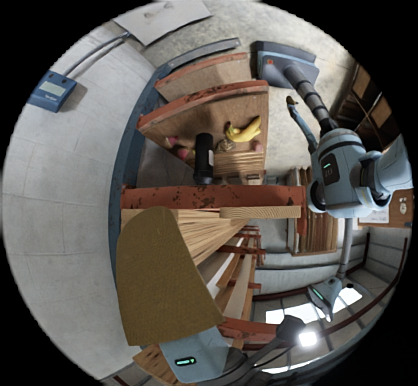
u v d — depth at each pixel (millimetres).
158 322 61
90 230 395
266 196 234
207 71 424
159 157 865
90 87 236
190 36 317
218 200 275
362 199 183
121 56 273
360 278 1484
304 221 197
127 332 51
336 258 2806
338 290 248
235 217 203
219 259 984
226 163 844
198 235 384
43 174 163
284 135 1642
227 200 267
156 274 94
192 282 85
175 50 454
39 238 136
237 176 1161
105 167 474
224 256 1062
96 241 417
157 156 844
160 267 99
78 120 266
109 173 500
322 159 407
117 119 483
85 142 341
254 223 4324
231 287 1093
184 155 653
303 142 1682
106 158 472
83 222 364
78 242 325
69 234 288
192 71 430
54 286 136
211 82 507
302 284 3316
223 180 1302
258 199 241
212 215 506
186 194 311
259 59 448
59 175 243
